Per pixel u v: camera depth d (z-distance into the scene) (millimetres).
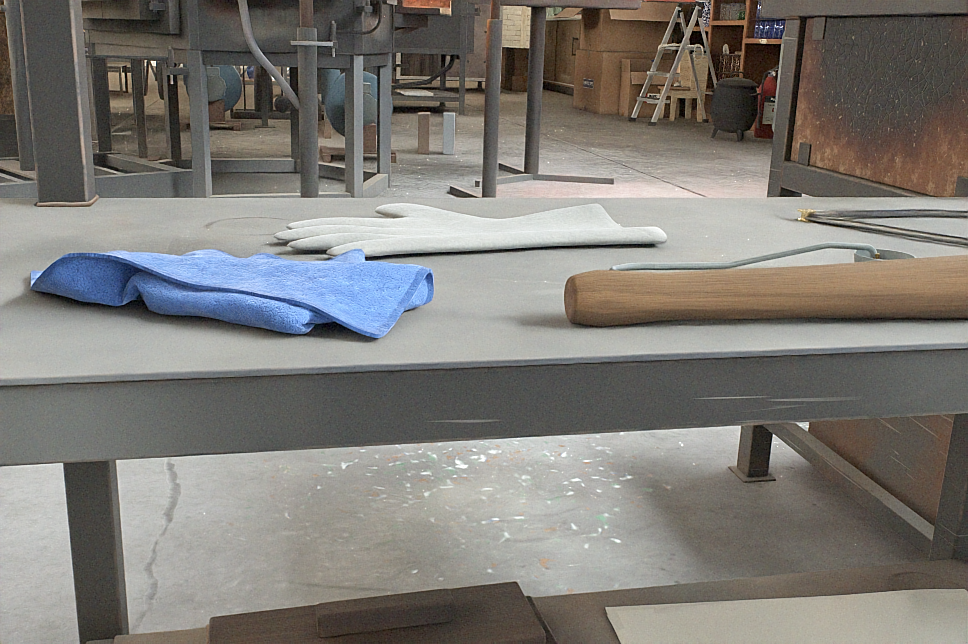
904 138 1150
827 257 688
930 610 960
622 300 492
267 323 466
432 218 734
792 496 1494
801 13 1347
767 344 483
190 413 426
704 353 469
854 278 515
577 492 1482
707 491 1500
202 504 1403
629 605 960
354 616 837
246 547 1292
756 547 1338
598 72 8912
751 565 1291
